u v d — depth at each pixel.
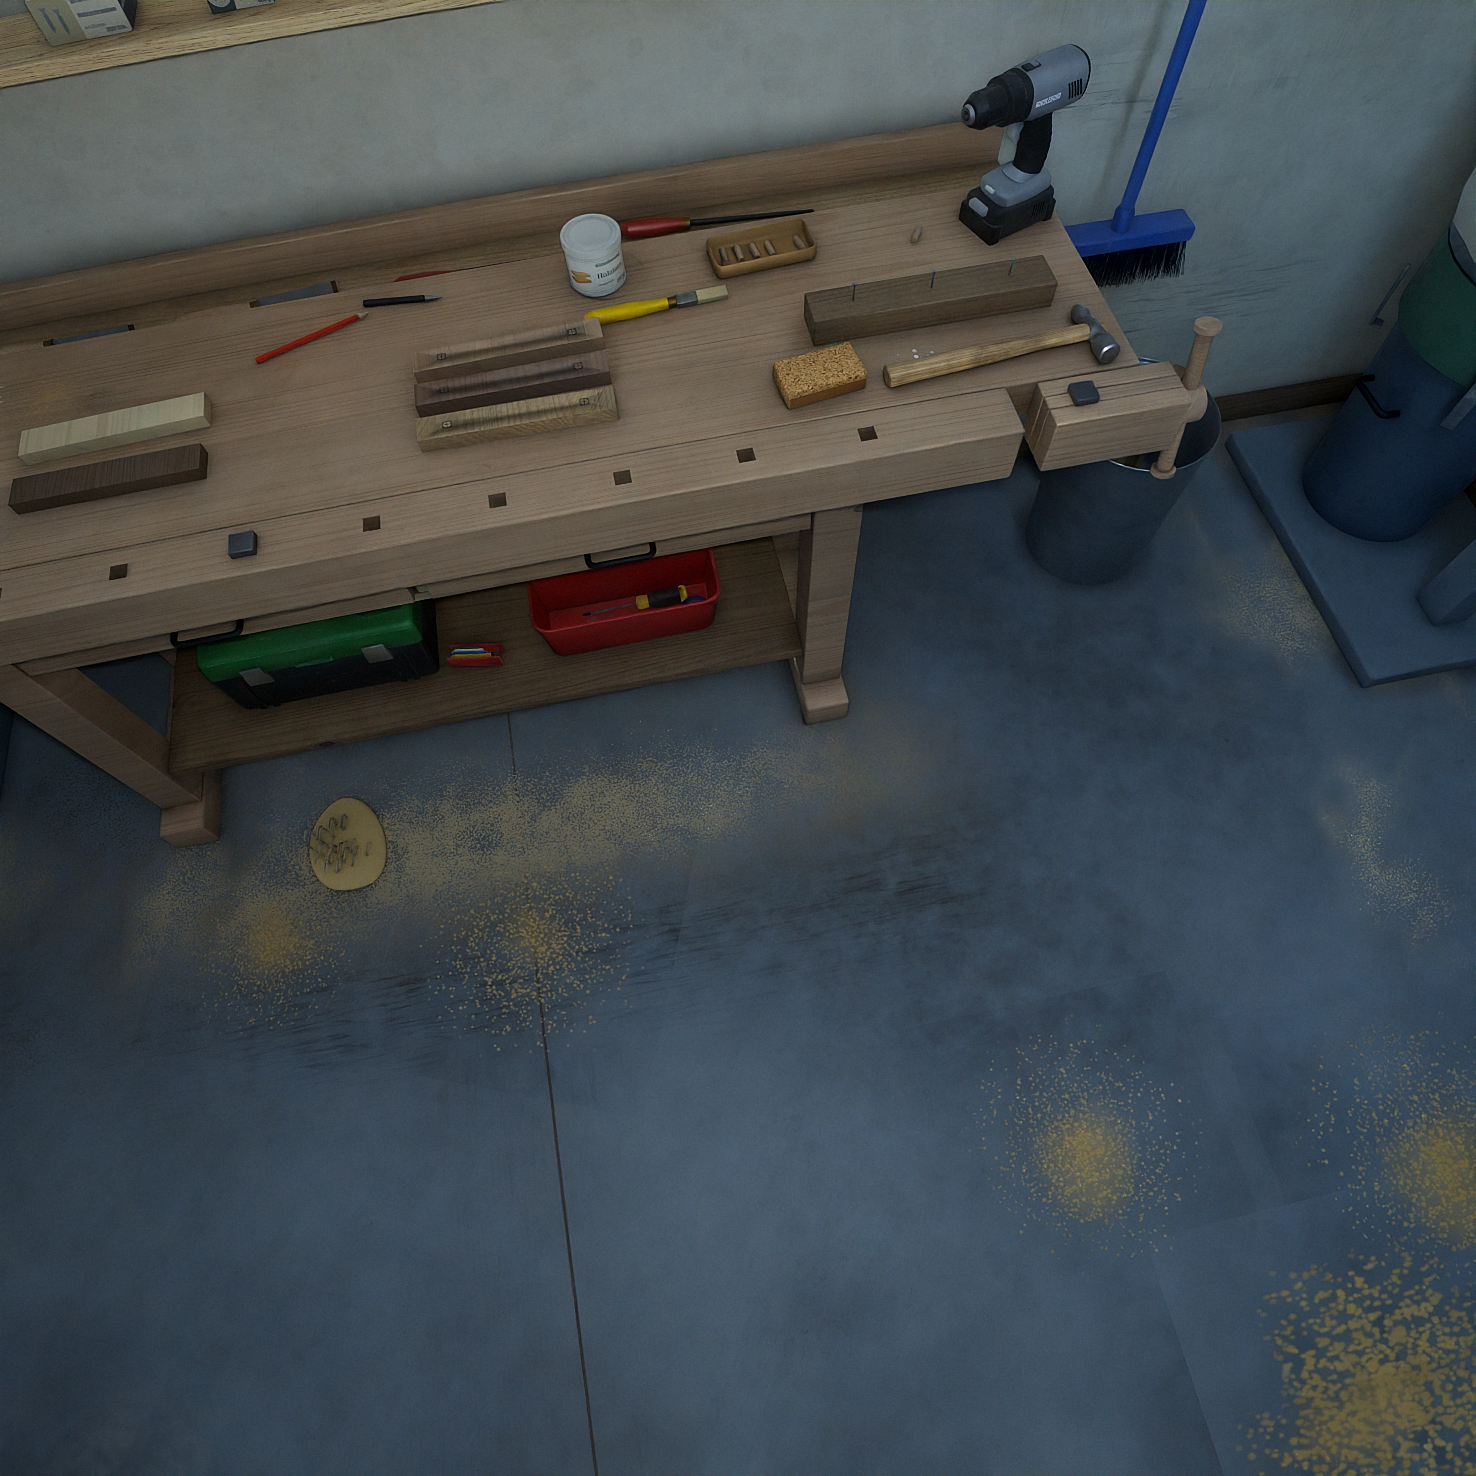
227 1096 1.710
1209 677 2.014
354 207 1.453
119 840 1.940
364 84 1.302
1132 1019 1.713
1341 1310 1.499
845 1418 1.464
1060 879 1.833
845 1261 1.561
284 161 1.371
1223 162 1.681
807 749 1.974
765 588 1.919
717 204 1.524
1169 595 2.107
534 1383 1.500
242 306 1.429
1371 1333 1.483
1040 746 1.957
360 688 1.852
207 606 1.199
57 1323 1.556
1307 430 2.246
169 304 1.471
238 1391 1.506
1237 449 2.238
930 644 2.074
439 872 1.884
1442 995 1.708
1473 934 1.754
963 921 1.804
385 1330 1.539
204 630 1.425
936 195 1.423
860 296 1.274
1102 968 1.755
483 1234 1.598
